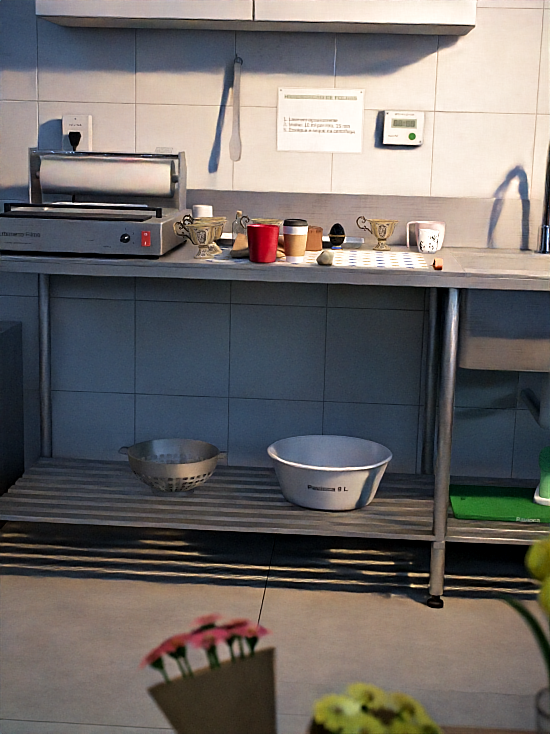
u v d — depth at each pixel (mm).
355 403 3684
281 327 3651
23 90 3561
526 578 3340
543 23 3422
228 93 3522
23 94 3563
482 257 3398
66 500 3287
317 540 3604
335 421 3699
